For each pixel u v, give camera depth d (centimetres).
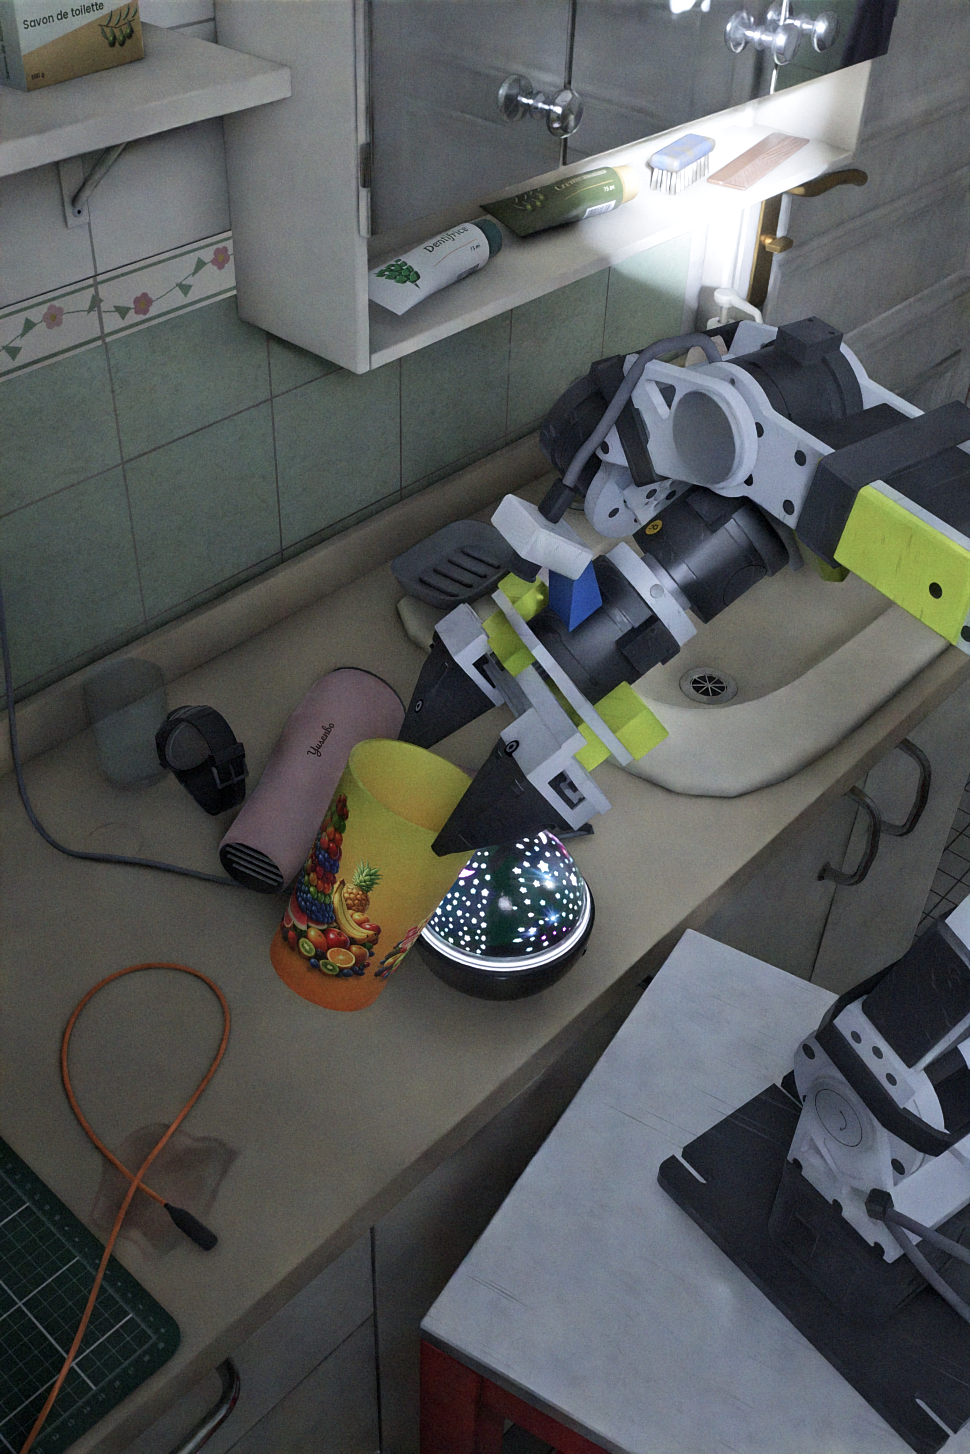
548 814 64.7
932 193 193.3
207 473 116.5
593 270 119.3
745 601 154.4
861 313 196.6
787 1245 79.4
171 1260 82.1
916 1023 64.1
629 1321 77.7
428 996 97.5
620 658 68.3
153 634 119.4
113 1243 82.2
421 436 134.8
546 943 93.4
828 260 182.4
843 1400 74.5
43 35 79.4
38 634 110.9
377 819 68.8
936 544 53.1
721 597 68.5
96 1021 94.9
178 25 95.0
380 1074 92.5
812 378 60.7
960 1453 72.5
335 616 130.5
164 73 83.5
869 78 138.3
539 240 121.7
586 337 147.4
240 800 108.9
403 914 71.5
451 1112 90.4
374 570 136.3
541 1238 81.4
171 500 114.9
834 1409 74.2
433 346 130.1
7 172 74.7
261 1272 81.7
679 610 68.0
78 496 107.6
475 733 118.6
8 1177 85.5
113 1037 94.0
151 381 107.7
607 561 68.8
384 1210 87.7
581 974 99.3
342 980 73.4
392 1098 91.1
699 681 145.1
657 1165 85.2
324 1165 87.2
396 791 76.2
